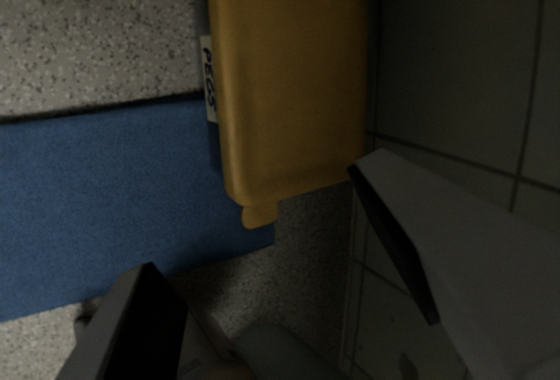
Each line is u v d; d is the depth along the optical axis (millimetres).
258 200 275
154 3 261
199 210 320
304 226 400
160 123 280
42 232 259
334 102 288
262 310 406
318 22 259
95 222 278
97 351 60
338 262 446
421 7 301
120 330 64
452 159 310
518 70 244
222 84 237
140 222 297
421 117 329
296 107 271
